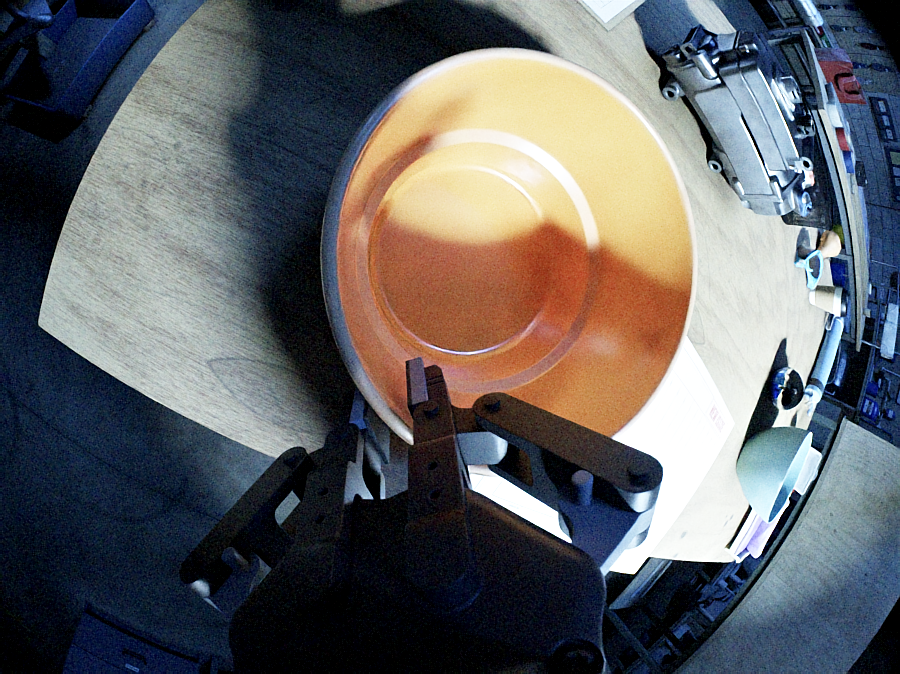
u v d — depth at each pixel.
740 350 0.376
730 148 0.216
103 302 0.170
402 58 0.180
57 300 0.154
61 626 0.926
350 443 0.106
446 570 0.054
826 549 0.731
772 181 0.201
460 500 0.070
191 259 0.185
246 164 0.178
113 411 0.854
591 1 0.182
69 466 0.827
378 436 0.125
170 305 0.188
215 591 0.072
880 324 1.575
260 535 0.088
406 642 0.050
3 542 0.703
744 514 0.613
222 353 0.208
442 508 0.069
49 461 0.788
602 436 0.078
